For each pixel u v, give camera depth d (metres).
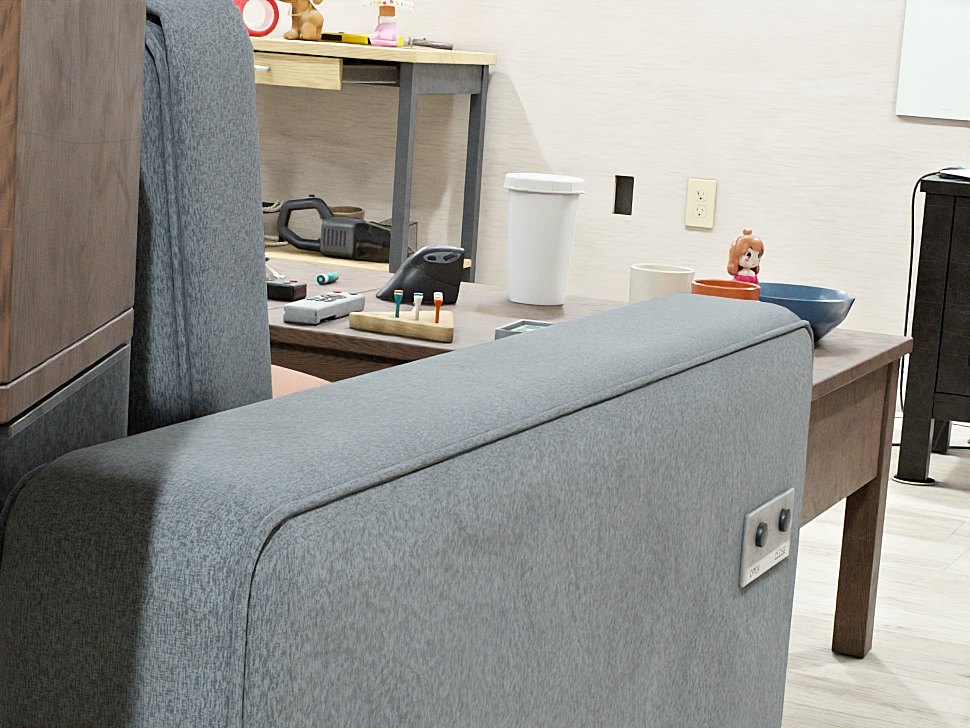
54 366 0.677
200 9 1.111
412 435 1.055
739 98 4.913
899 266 4.803
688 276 2.537
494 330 2.602
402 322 2.503
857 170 4.817
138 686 0.903
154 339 1.140
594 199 5.094
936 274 3.955
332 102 5.360
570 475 1.201
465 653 1.082
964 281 3.943
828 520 3.654
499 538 1.109
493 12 5.145
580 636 1.249
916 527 3.647
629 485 1.292
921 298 3.970
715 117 4.942
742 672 1.561
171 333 1.143
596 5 5.032
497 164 5.190
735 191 4.944
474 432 1.105
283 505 0.918
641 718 1.377
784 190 4.894
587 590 1.248
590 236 5.110
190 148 1.104
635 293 2.545
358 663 0.969
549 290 2.870
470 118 5.133
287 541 0.911
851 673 2.764
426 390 1.167
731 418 1.463
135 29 0.762
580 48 5.062
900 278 4.805
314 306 2.546
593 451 1.234
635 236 5.061
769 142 4.895
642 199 5.043
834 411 2.532
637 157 5.035
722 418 1.445
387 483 1.003
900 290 4.809
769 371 1.552
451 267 2.825
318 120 5.383
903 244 4.793
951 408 3.984
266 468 0.943
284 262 3.160
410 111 4.767
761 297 2.625
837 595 2.834
